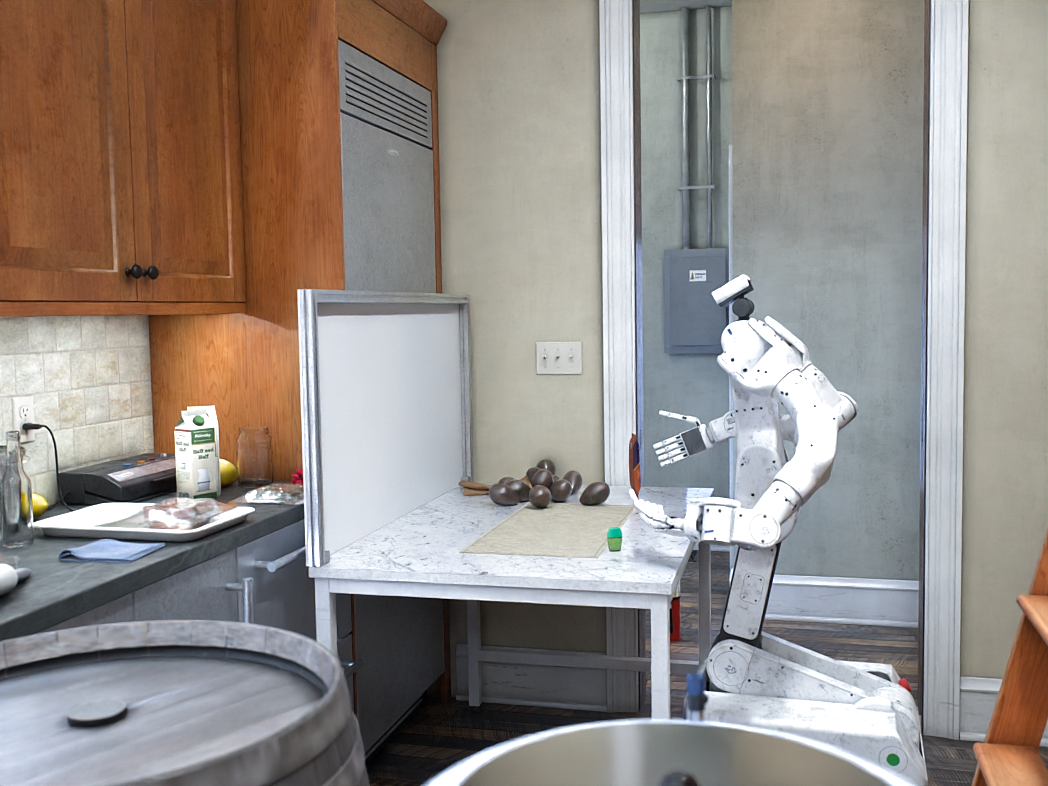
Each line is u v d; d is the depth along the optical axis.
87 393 2.829
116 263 2.444
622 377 3.590
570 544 2.682
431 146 3.641
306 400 2.469
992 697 3.371
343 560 2.557
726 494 6.057
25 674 1.457
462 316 3.620
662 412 3.326
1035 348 3.280
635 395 3.591
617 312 3.577
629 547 2.646
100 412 2.882
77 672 1.466
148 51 2.563
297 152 2.939
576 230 3.608
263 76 2.947
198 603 2.238
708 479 6.077
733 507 2.322
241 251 2.979
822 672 2.873
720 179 5.937
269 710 1.314
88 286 2.343
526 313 3.673
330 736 1.188
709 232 5.915
